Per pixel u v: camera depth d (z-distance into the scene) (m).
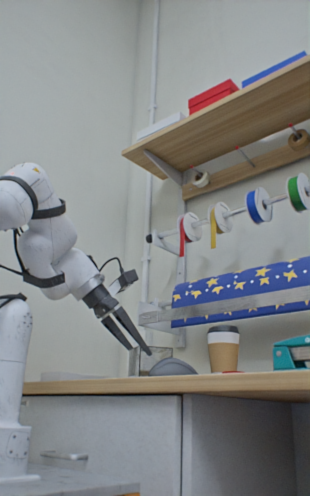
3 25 1.325
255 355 1.083
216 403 0.760
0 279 1.147
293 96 1.068
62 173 1.382
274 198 1.029
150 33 1.795
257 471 0.813
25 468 0.673
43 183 0.823
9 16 1.350
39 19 1.443
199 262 1.286
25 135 1.303
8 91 1.289
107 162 1.550
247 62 1.380
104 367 1.350
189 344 1.227
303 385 0.562
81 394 0.890
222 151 1.297
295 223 1.110
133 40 1.823
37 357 1.182
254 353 1.086
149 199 1.495
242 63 1.394
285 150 1.156
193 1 1.659
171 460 0.684
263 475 0.825
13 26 1.354
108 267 1.449
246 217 1.217
